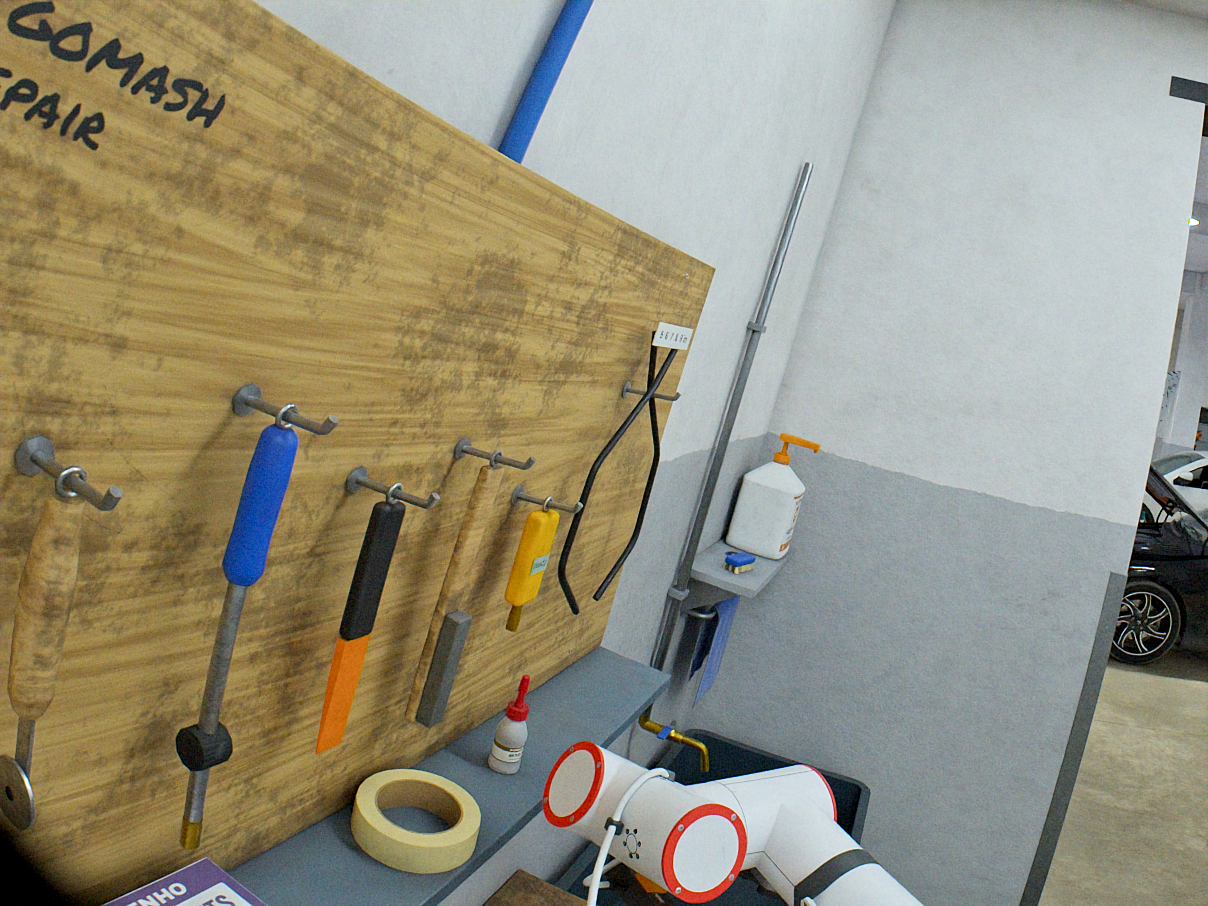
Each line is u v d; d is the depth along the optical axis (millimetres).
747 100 1277
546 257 667
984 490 1843
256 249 347
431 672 473
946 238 2129
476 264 561
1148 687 4325
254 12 326
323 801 374
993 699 1613
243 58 324
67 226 232
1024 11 2420
